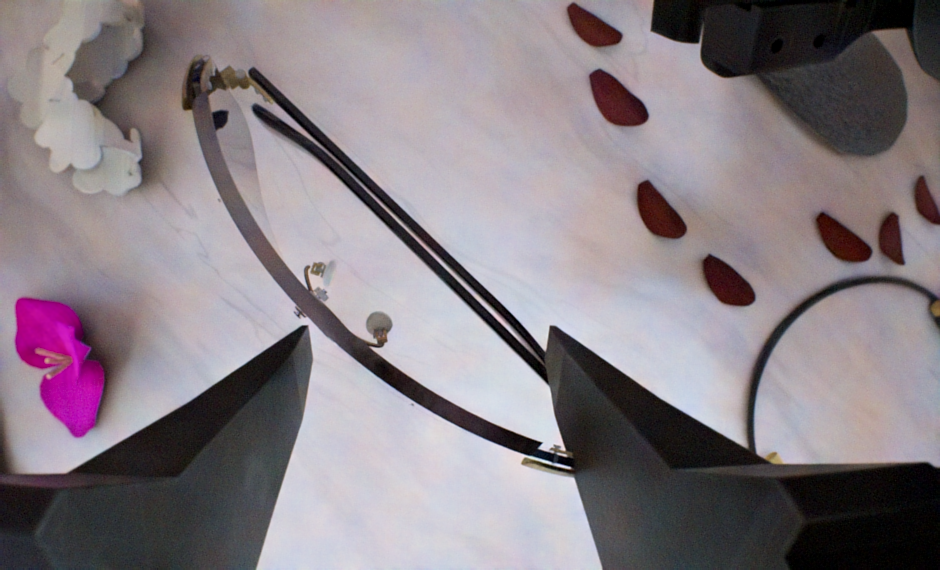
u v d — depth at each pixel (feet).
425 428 0.891
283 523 0.823
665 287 1.021
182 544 0.229
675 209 1.054
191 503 0.236
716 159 1.094
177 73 0.906
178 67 0.908
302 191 0.916
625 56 1.093
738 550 0.199
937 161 1.242
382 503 0.858
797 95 1.136
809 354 1.062
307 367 0.394
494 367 0.930
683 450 0.259
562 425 0.382
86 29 0.767
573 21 1.066
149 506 0.204
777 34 0.351
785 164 1.129
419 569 0.851
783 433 1.020
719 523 0.211
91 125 0.747
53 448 0.771
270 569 0.808
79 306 0.814
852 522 0.165
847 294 1.107
